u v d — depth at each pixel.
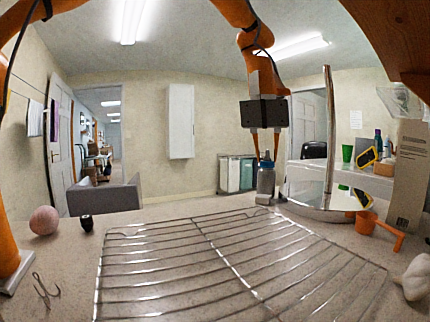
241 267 0.226
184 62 2.490
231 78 3.360
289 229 0.323
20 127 0.900
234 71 2.939
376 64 1.404
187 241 0.295
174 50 2.030
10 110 0.684
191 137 2.956
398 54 0.164
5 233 0.115
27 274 0.130
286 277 0.196
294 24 1.243
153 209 0.433
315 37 1.371
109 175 5.309
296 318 0.129
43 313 0.088
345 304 0.125
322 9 0.856
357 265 0.182
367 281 0.144
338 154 2.458
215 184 3.633
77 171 3.616
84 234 0.283
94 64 1.948
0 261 0.088
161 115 2.923
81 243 0.251
